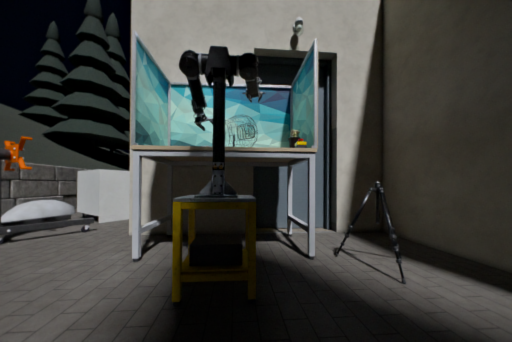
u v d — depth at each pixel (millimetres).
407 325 756
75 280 1095
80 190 3072
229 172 2165
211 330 724
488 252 1333
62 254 1499
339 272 1216
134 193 1362
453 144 1553
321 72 2463
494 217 1304
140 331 717
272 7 2216
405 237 1986
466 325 758
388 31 2227
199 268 907
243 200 888
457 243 1520
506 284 1078
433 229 1705
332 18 2269
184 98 2068
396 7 2117
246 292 983
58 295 946
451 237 1563
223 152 1026
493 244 1308
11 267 1261
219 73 1028
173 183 2118
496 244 1293
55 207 3240
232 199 885
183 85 2068
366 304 889
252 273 888
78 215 3383
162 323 759
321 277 1148
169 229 1999
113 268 1254
